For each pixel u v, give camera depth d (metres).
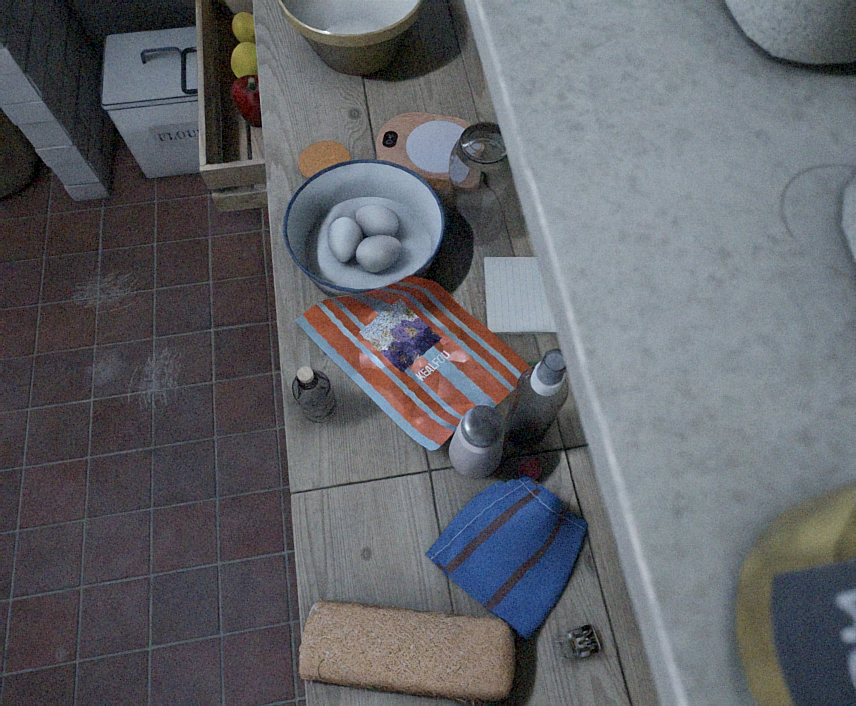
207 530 1.527
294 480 0.680
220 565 1.497
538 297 0.770
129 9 1.882
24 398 1.658
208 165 1.068
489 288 0.774
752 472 0.223
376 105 0.904
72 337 1.733
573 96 0.296
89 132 1.842
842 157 0.283
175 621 1.443
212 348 1.730
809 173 0.279
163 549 1.507
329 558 0.647
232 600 1.463
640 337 0.244
